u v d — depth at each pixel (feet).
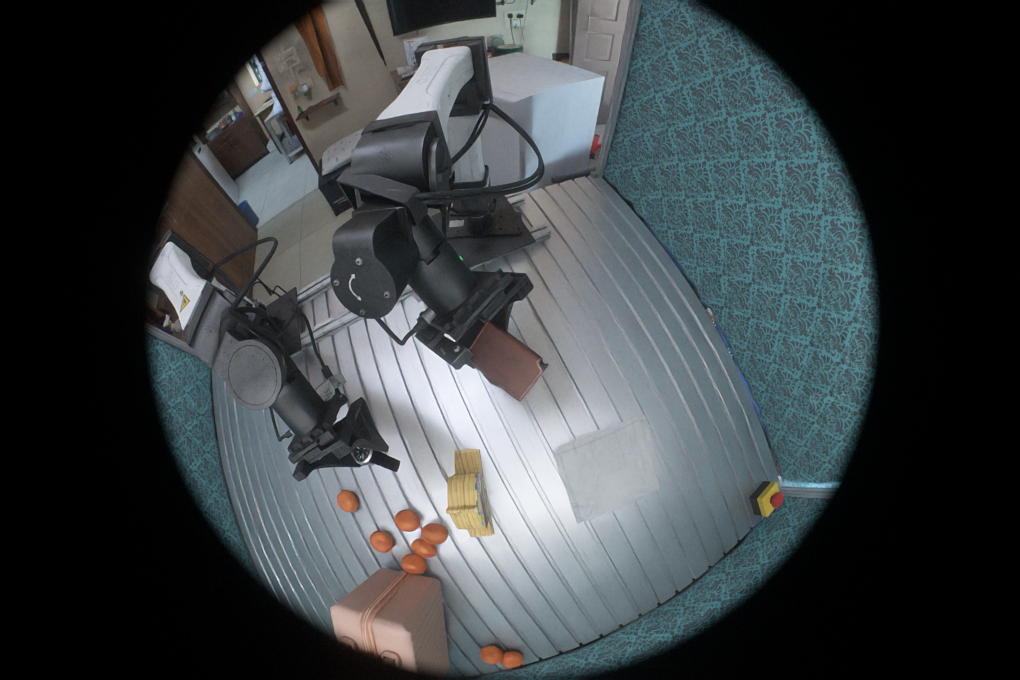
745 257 1.482
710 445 1.654
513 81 3.071
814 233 0.871
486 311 0.877
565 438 1.752
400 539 1.448
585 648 0.994
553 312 2.092
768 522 1.206
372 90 4.642
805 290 1.071
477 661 0.964
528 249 2.304
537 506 1.574
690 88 1.169
